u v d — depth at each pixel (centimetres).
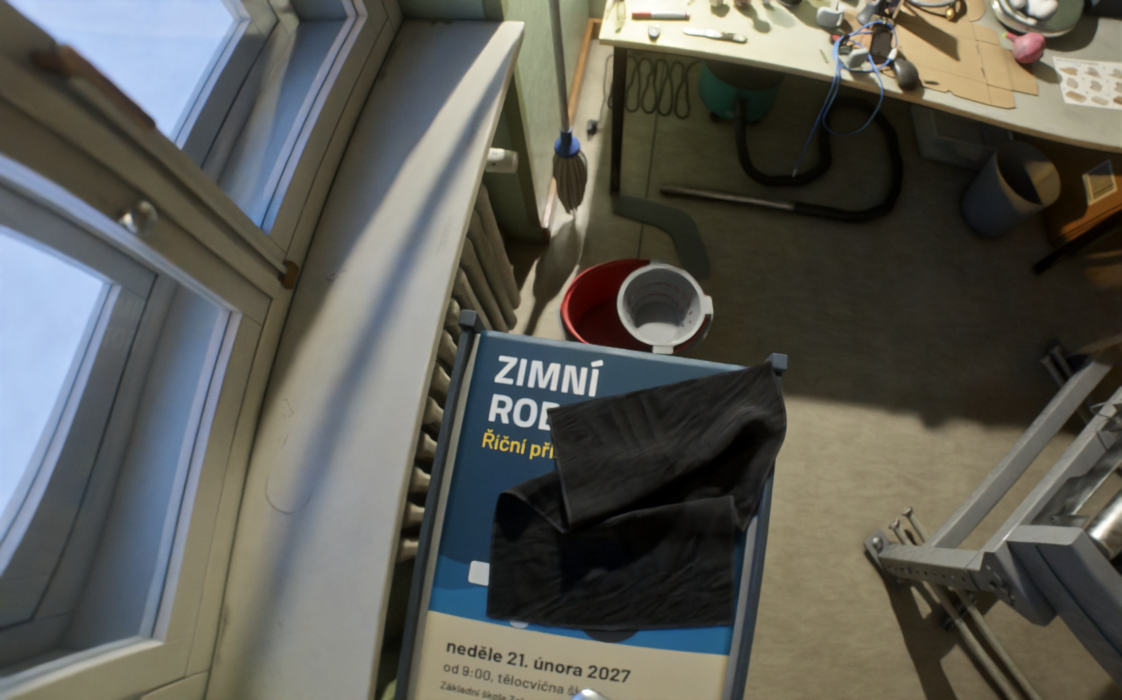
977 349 174.5
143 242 50.4
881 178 194.0
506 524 79.5
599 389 85.2
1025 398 169.0
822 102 204.3
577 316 168.7
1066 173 180.2
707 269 182.6
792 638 149.8
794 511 160.8
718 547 78.1
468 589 76.9
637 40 122.0
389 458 75.5
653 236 186.9
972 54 123.0
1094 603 83.1
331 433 76.5
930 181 194.1
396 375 78.9
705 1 126.5
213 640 67.0
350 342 80.4
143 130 47.4
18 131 37.1
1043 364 172.5
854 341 175.8
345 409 77.5
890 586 153.1
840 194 191.7
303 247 83.5
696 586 76.6
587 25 203.7
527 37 118.8
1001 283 181.7
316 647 67.7
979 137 200.9
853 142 198.7
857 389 171.2
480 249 116.2
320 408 77.6
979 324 177.1
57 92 38.5
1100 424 117.2
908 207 190.5
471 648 74.4
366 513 73.3
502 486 81.2
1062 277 182.5
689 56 127.6
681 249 184.6
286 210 76.9
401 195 87.4
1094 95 119.8
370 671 67.0
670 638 74.6
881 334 176.4
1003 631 146.9
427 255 84.2
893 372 172.6
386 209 86.7
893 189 188.8
